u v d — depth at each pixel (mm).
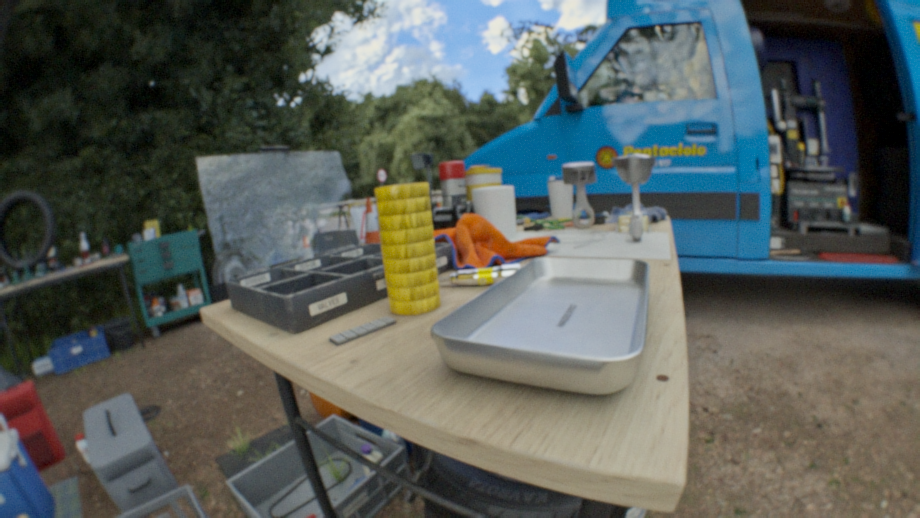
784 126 1796
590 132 2078
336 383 229
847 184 1600
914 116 739
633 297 313
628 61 2570
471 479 561
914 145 791
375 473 880
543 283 395
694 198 1794
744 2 1719
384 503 903
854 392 805
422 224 352
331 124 7818
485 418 181
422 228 353
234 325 356
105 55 3392
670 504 111
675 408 158
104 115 3354
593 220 897
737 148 1583
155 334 2350
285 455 968
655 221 903
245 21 4383
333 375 240
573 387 178
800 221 1696
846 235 1400
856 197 1721
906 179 1084
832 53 1532
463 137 32130
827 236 1500
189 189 3860
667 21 1638
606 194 2102
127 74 3651
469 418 182
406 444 1164
